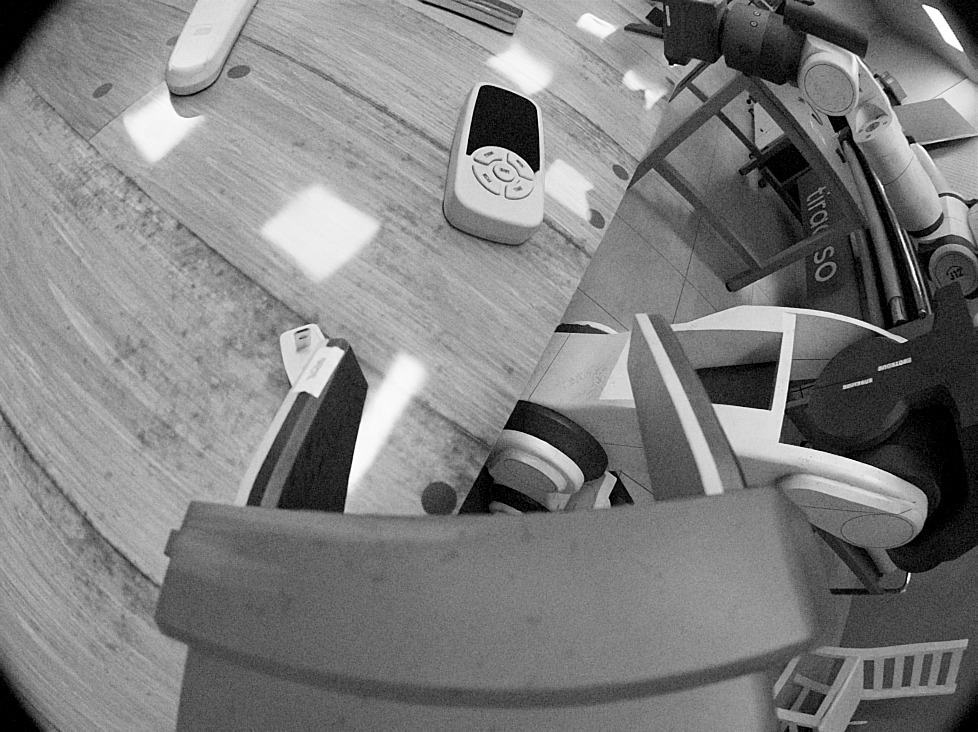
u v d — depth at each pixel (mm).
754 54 287
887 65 3308
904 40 2867
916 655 780
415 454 189
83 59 135
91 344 132
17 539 87
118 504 124
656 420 89
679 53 360
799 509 52
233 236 175
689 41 339
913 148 1311
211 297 165
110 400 132
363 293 198
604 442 410
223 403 158
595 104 330
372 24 252
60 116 127
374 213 211
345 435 103
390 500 178
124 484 127
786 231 2371
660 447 87
